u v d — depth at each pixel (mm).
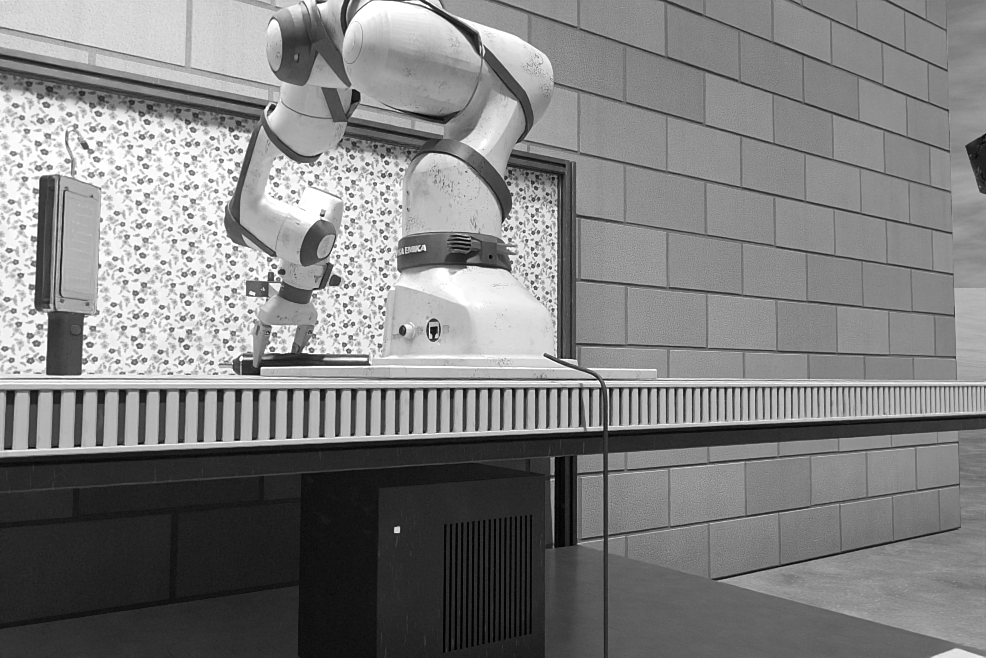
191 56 1919
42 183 922
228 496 1922
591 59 2662
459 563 1244
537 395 730
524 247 2329
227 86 1965
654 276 2784
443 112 911
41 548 1694
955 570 3082
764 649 1435
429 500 1219
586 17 2658
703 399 849
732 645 1455
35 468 538
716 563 2900
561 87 2585
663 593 1800
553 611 1657
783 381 974
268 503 1978
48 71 1626
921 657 1399
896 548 3473
